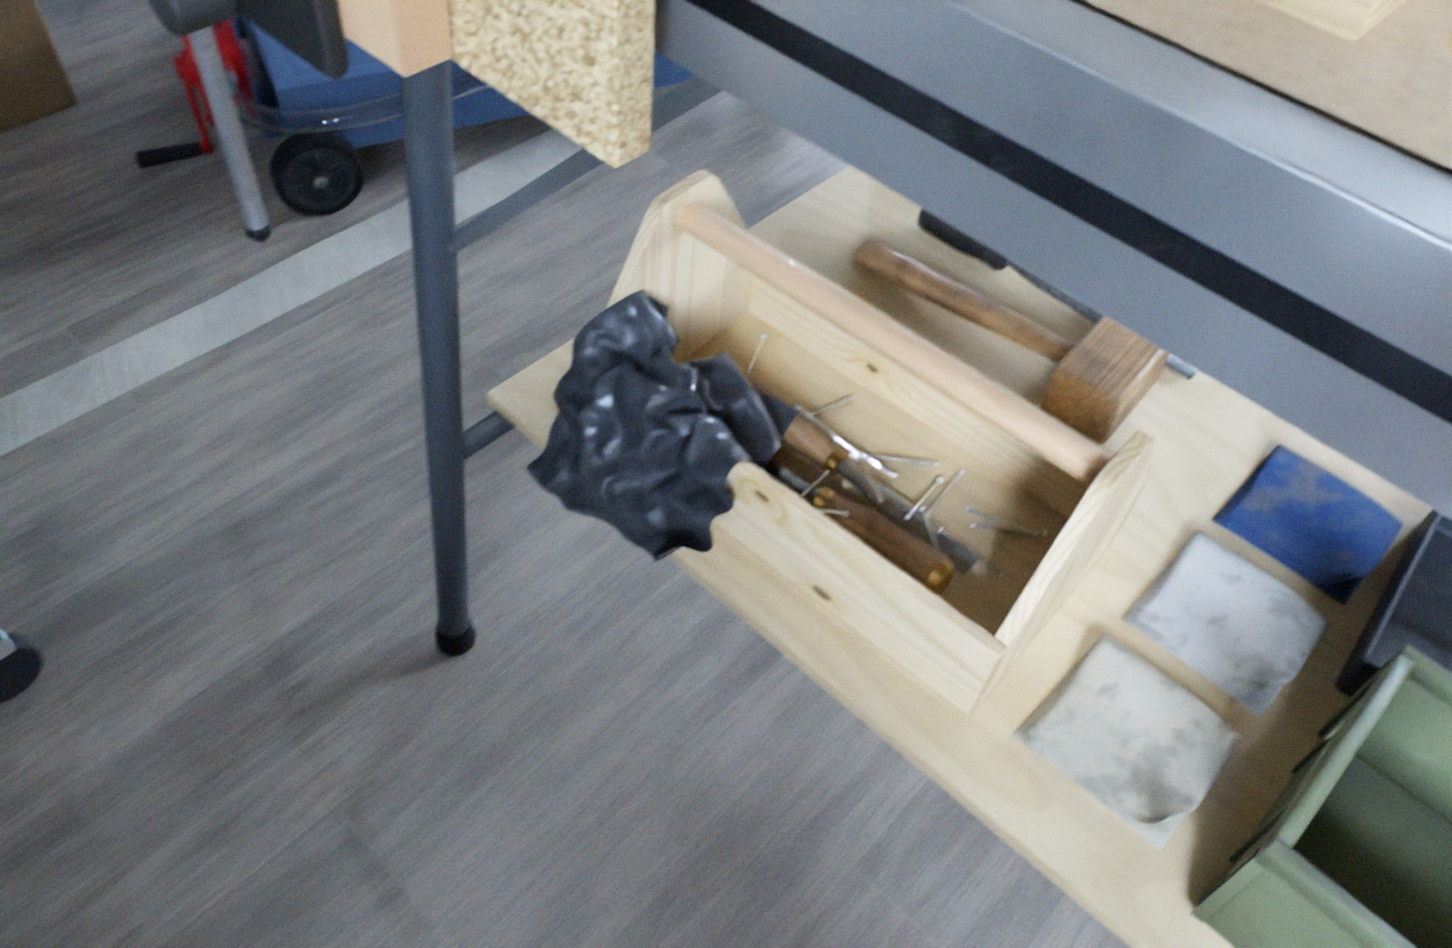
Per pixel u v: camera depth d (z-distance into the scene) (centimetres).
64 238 155.8
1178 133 29.2
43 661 114.2
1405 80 30.6
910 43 33.6
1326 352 29.5
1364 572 90.0
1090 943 103.5
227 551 124.4
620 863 105.1
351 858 103.6
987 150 33.6
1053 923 104.4
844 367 101.3
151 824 104.3
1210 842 76.4
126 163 167.5
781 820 109.0
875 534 86.6
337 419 138.0
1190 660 85.2
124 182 164.6
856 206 119.9
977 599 86.8
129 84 180.7
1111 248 32.5
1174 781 77.5
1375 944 61.5
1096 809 77.3
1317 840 76.2
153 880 101.1
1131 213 31.3
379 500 130.4
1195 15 32.2
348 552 125.5
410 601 121.9
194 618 118.6
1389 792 78.9
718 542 89.7
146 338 144.4
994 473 95.3
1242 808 78.2
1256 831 72.4
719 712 116.0
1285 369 30.6
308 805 106.5
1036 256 34.5
